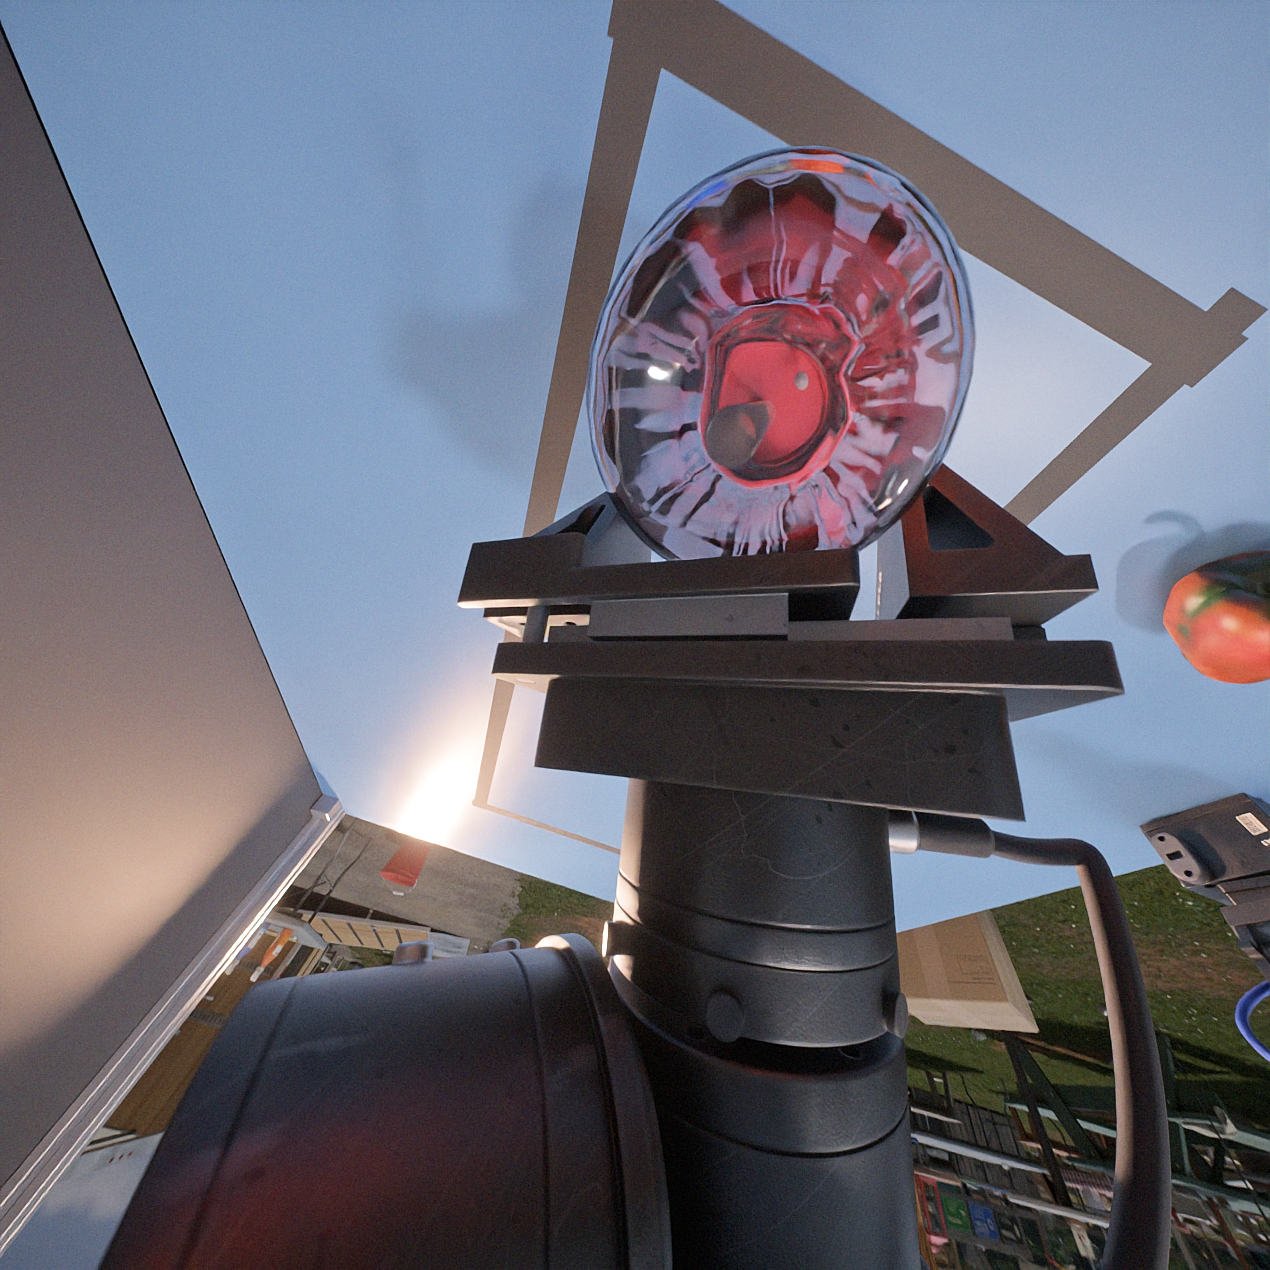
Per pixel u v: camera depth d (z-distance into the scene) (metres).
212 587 0.455
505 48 0.194
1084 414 0.244
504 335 0.270
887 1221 0.056
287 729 0.674
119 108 0.231
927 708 0.062
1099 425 0.246
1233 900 0.397
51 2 0.210
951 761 0.059
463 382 0.293
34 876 0.399
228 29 0.205
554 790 0.672
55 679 0.353
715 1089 0.058
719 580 0.076
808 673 0.066
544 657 0.083
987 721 0.060
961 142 0.189
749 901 0.064
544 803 0.709
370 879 4.351
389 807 0.848
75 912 0.453
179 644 0.445
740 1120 0.056
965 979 1.871
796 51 0.181
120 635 0.387
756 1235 0.052
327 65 0.207
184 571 0.420
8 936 0.399
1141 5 0.161
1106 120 0.179
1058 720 0.396
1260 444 0.239
